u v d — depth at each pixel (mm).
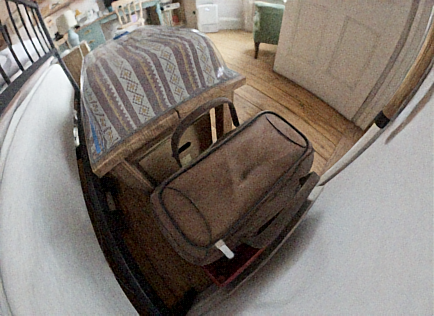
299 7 640
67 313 72
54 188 208
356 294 65
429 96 68
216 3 1687
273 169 267
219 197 248
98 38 1299
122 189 698
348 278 89
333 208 258
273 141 289
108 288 184
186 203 239
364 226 125
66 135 367
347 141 817
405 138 121
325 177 466
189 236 215
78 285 127
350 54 619
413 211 60
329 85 891
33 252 85
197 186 251
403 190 88
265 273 286
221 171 264
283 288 174
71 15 412
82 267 164
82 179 729
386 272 53
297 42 869
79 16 982
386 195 116
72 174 311
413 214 59
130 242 571
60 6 616
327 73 848
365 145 278
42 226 129
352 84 740
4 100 78
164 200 239
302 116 924
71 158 344
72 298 99
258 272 327
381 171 158
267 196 254
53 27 733
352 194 217
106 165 243
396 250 58
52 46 373
